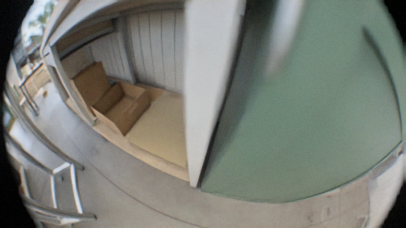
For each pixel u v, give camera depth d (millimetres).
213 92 108
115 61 841
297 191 264
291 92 65
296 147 111
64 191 278
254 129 99
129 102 757
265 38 72
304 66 50
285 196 342
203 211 543
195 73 99
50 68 329
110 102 671
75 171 381
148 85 924
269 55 51
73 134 640
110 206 414
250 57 134
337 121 69
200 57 87
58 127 598
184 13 489
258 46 95
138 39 650
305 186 216
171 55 700
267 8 74
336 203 450
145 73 867
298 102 67
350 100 51
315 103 62
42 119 507
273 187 249
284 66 55
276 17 51
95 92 575
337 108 62
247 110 92
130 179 590
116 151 693
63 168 326
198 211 539
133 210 455
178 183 647
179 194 598
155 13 503
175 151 553
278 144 105
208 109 126
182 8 468
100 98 570
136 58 773
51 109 683
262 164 159
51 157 363
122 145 537
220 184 294
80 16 64
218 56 83
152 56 734
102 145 687
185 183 654
